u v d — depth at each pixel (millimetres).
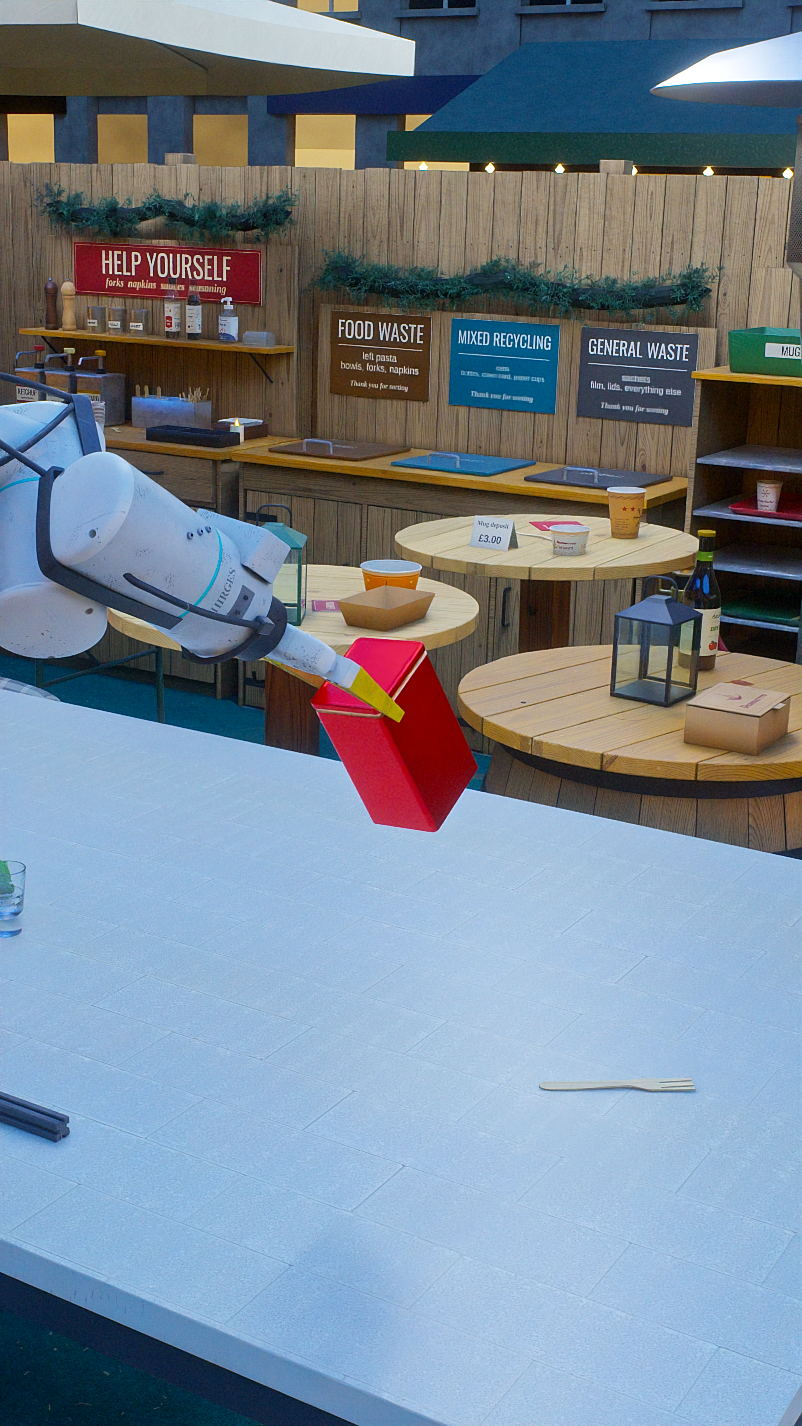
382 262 6332
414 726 1656
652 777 2731
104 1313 1452
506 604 5732
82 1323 1484
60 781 2673
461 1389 1325
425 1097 1758
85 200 6818
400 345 6272
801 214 3342
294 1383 1357
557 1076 1810
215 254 6583
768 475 5700
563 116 10398
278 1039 1871
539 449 6093
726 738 2693
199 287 6654
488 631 5801
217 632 1451
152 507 1365
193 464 6255
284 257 6439
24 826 2478
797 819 2778
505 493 5641
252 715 6282
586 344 5911
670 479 5772
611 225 5863
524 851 2442
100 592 1386
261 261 6488
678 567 3806
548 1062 1839
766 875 2381
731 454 5449
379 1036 1885
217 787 2668
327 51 4518
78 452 1479
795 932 2194
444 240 6186
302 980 2015
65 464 1464
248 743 2890
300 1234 1518
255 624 1451
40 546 1372
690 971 2071
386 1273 1466
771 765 2649
